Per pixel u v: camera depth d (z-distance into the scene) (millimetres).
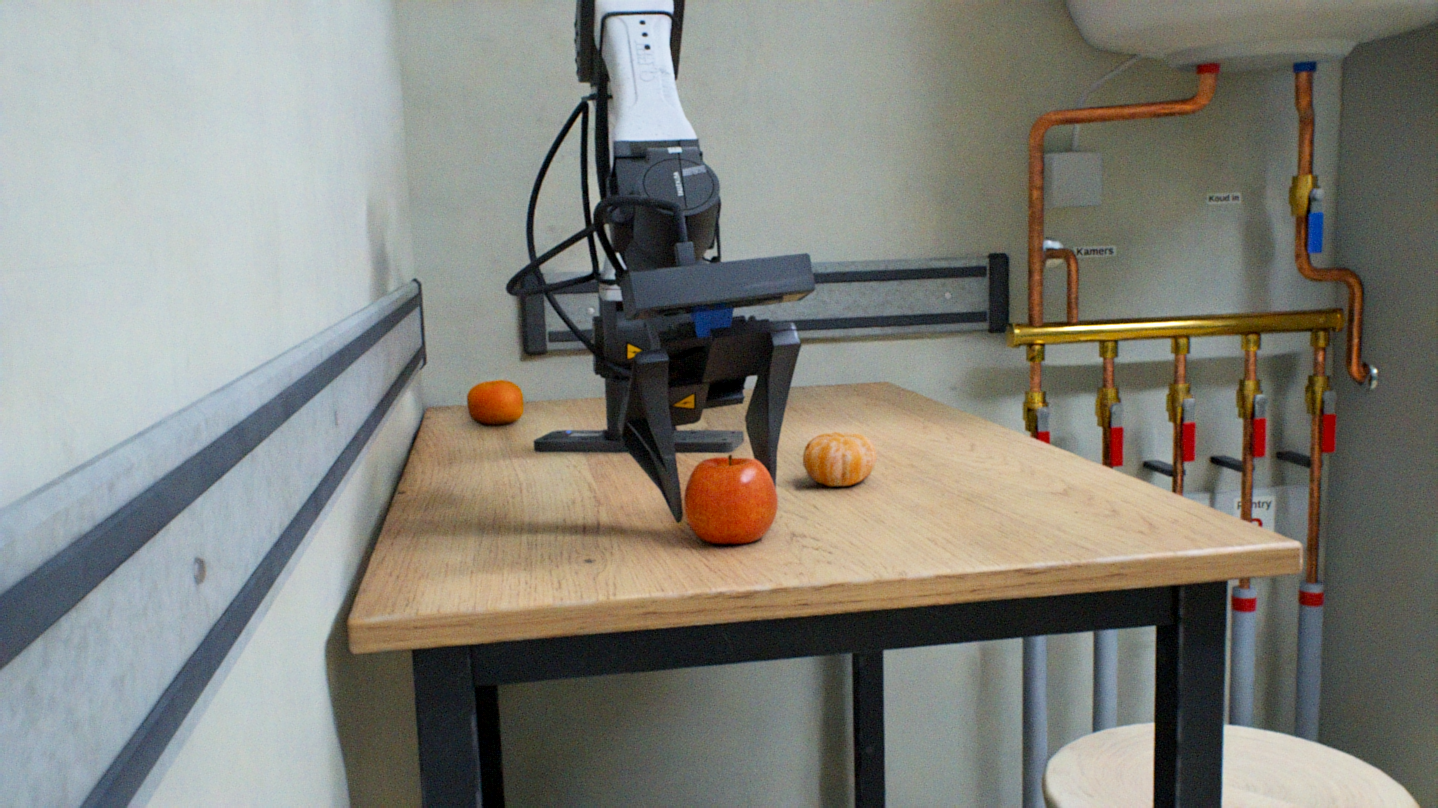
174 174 470
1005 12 1674
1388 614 1725
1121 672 1832
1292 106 1754
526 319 1618
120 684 338
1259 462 1820
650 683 1725
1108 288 1749
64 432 341
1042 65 1692
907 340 1715
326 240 851
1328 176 1777
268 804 571
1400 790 1115
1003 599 847
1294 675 1877
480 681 796
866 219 1683
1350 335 1726
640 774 1741
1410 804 1088
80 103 369
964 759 1813
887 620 835
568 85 1601
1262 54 1403
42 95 339
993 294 1709
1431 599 1641
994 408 1747
